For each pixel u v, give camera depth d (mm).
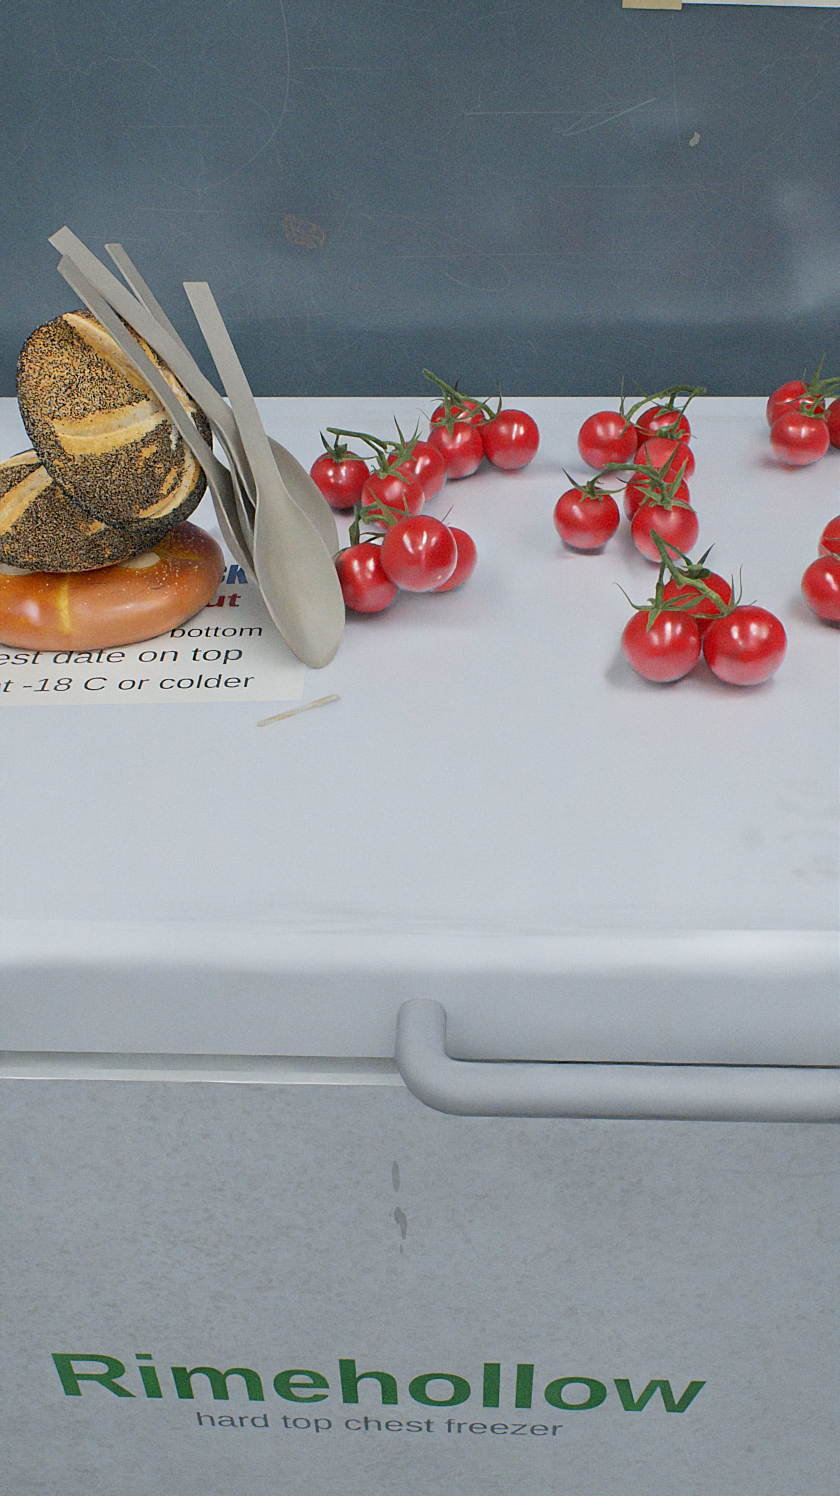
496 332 972
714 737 541
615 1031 454
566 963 439
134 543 596
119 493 545
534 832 489
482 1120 486
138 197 923
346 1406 618
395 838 487
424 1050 427
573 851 479
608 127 885
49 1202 527
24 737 547
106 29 861
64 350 533
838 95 869
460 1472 654
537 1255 538
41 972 447
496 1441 633
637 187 908
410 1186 512
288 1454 649
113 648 609
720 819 494
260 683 581
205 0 849
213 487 581
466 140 893
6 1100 489
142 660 599
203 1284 559
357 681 582
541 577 666
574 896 458
